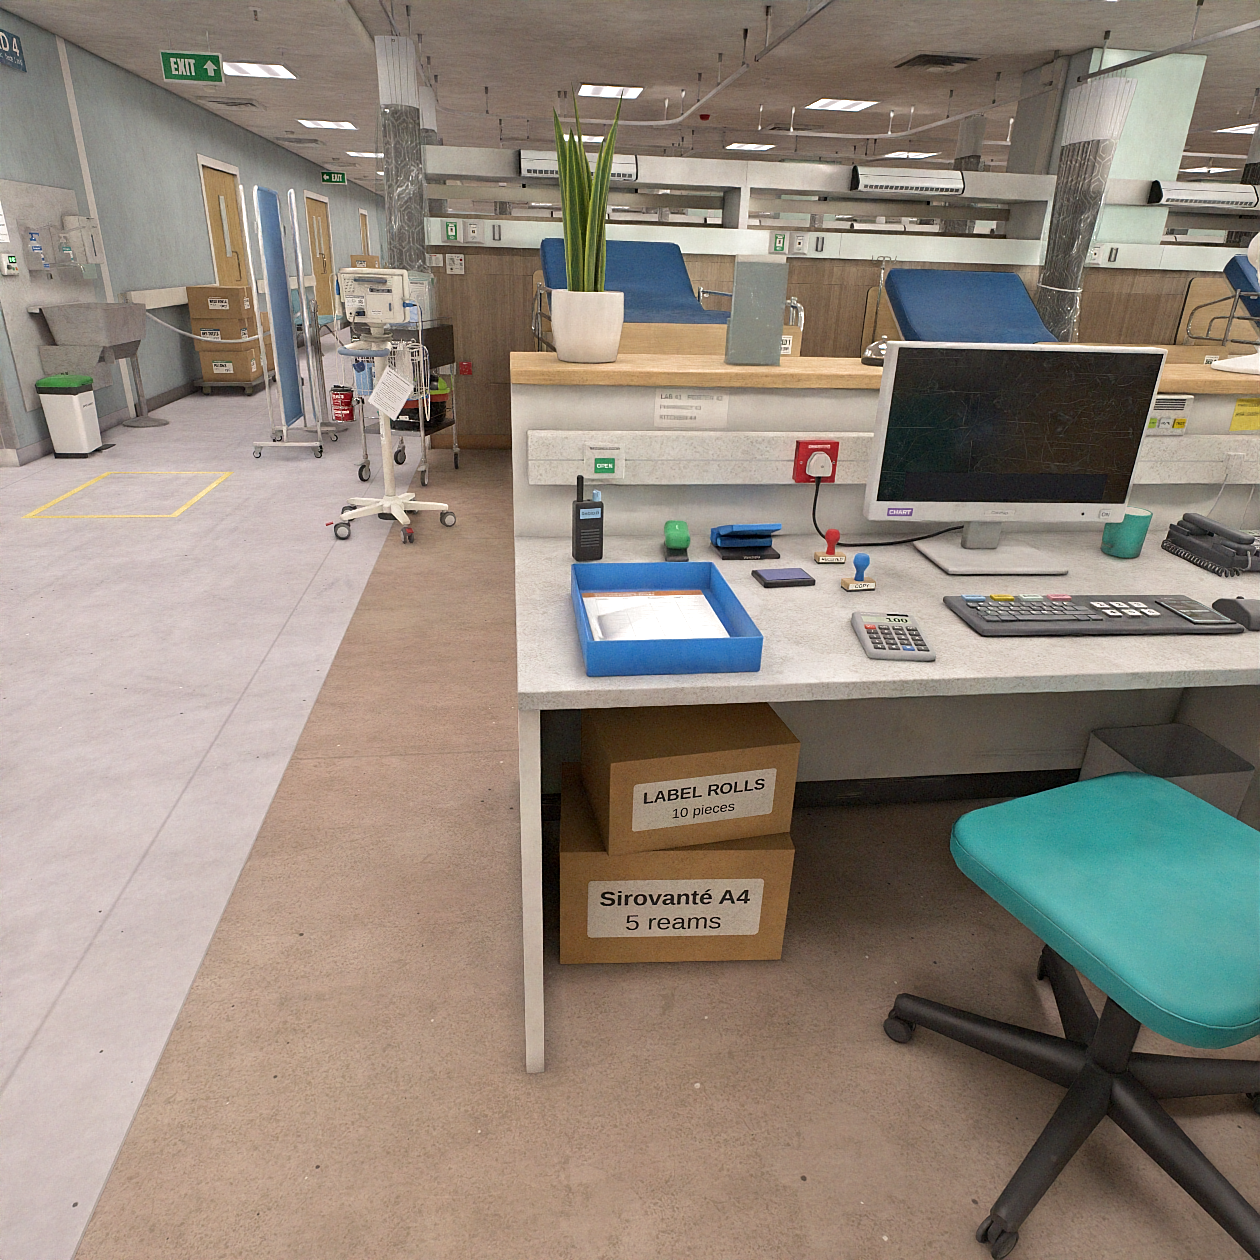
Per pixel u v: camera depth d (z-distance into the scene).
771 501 1.822
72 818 2.061
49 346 5.505
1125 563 1.735
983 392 1.570
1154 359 1.570
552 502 1.762
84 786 2.184
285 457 5.735
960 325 5.260
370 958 1.679
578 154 1.609
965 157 7.014
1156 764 2.056
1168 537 1.860
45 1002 1.559
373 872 1.913
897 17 5.241
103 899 1.809
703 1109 1.401
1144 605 1.455
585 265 1.677
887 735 2.099
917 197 6.082
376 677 2.795
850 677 1.213
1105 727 2.174
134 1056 1.461
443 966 1.666
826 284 6.042
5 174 5.201
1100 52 5.799
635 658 1.185
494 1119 1.373
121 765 2.277
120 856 1.938
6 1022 1.517
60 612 3.211
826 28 5.531
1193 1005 0.987
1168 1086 1.357
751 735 1.590
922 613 1.448
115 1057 1.458
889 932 1.788
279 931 1.739
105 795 2.151
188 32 5.641
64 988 1.590
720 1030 1.546
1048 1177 1.221
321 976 1.634
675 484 1.781
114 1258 1.168
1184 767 2.033
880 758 2.123
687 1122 1.378
